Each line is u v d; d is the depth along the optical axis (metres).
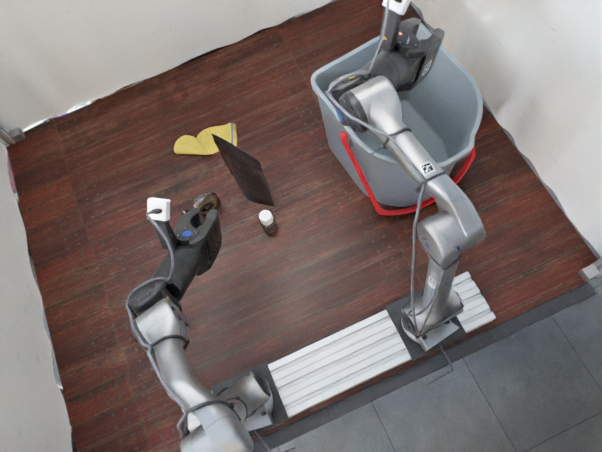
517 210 1.226
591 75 0.948
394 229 1.239
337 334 1.118
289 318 1.183
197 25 1.411
